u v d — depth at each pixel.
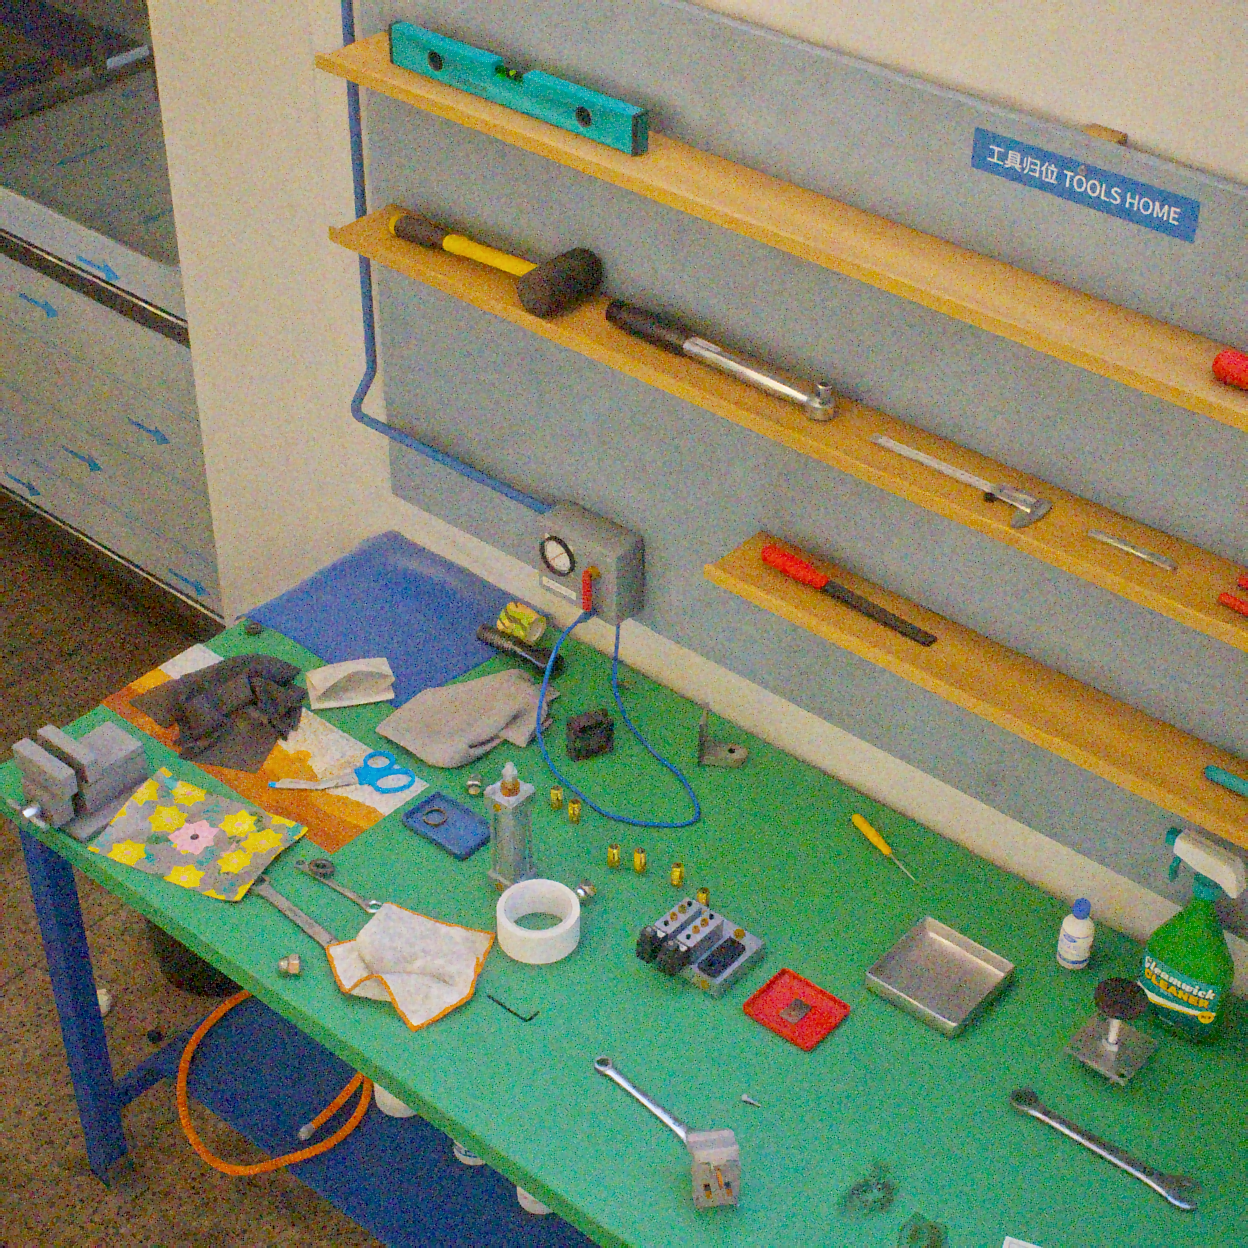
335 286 3.187
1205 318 2.185
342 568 3.286
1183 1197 2.381
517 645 3.095
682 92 2.506
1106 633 2.461
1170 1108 2.480
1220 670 2.378
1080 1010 2.597
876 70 2.316
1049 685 2.513
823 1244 2.327
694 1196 2.350
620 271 2.710
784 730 2.980
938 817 2.856
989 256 2.326
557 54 2.609
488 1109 2.467
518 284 2.686
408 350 3.067
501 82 2.598
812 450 2.465
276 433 3.467
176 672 3.087
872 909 2.728
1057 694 2.500
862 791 2.932
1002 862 2.815
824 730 2.926
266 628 3.172
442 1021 2.572
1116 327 2.207
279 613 3.199
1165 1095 2.495
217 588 4.178
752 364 2.611
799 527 2.710
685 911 2.639
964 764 2.711
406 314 3.033
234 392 3.492
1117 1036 2.491
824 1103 2.480
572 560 2.935
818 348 2.550
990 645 2.571
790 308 2.550
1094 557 2.302
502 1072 2.511
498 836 2.697
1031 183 2.247
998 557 2.515
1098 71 2.188
